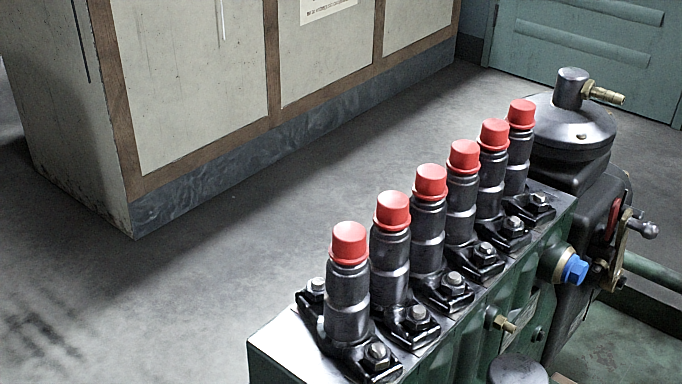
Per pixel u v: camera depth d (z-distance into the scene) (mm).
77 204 2126
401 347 350
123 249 1948
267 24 2049
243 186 2226
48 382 1550
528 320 468
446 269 387
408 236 342
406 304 363
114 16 1635
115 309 1747
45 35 1775
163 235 2005
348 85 2513
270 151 2309
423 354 347
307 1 2158
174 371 1583
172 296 1791
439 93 2825
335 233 310
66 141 1994
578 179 477
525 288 433
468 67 3050
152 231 2019
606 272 528
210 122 2034
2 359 1603
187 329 1694
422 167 358
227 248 1960
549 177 485
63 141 2009
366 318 337
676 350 658
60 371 1577
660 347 661
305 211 2117
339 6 2294
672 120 2611
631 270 740
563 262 440
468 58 3093
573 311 554
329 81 2420
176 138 1952
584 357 648
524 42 2872
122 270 1873
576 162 479
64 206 2116
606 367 639
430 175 352
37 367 1585
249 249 1958
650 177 2317
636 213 526
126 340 1660
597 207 490
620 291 693
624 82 2661
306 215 2100
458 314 370
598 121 475
